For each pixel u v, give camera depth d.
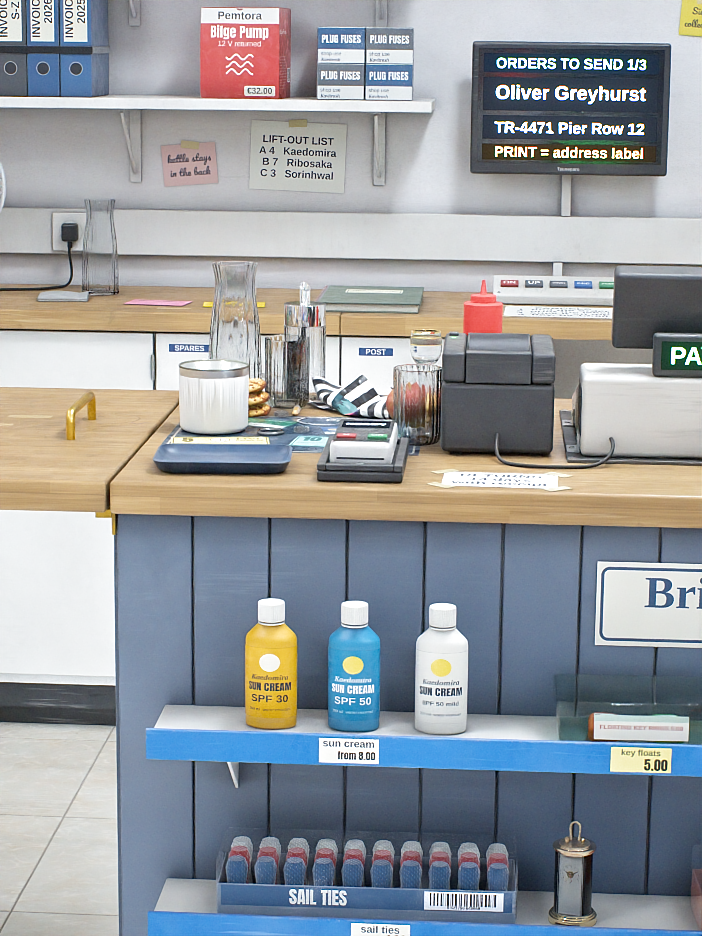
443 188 4.712
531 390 2.742
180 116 4.720
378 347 4.333
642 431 2.728
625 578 2.603
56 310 4.346
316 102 4.446
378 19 4.642
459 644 2.546
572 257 4.692
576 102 4.545
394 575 2.624
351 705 2.564
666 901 2.659
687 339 2.703
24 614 4.493
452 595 2.623
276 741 2.513
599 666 2.629
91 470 2.648
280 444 2.733
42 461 2.701
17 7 4.466
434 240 4.705
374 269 4.757
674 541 2.592
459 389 2.748
